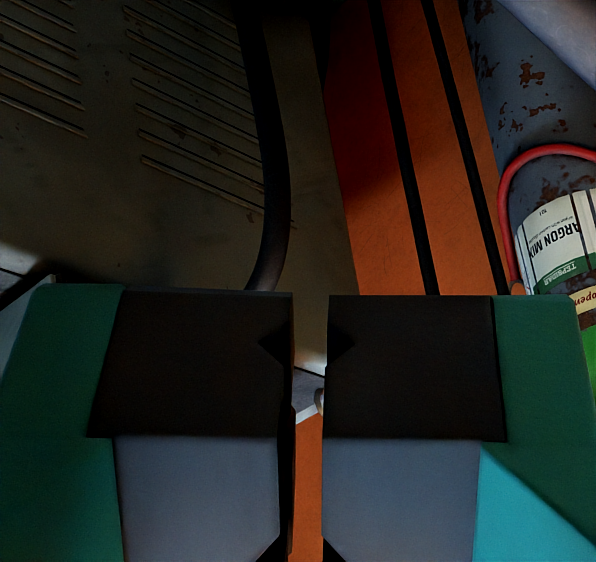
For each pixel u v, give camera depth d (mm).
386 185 1823
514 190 1467
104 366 81
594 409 81
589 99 1474
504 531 78
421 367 83
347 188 1865
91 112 1373
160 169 1414
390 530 81
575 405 81
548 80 1478
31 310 84
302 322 1493
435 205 1764
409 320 87
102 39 1430
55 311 84
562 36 524
